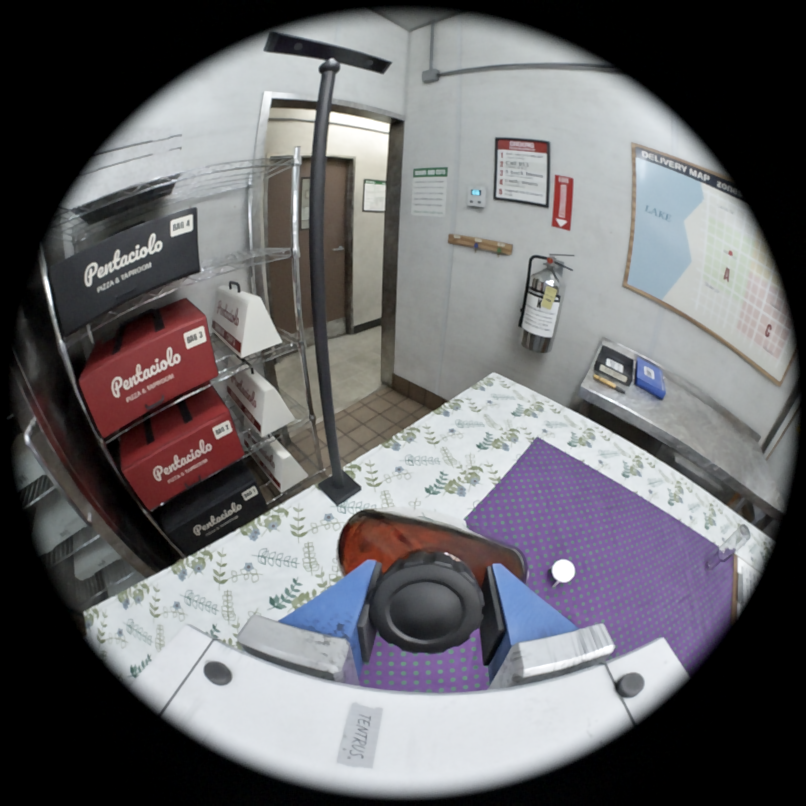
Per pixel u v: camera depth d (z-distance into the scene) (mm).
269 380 1502
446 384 2066
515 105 824
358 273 3029
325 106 190
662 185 589
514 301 1480
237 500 1075
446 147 1241
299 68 613
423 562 72
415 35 695
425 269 1777
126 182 309
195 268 623
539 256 1175
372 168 2421
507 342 1618
